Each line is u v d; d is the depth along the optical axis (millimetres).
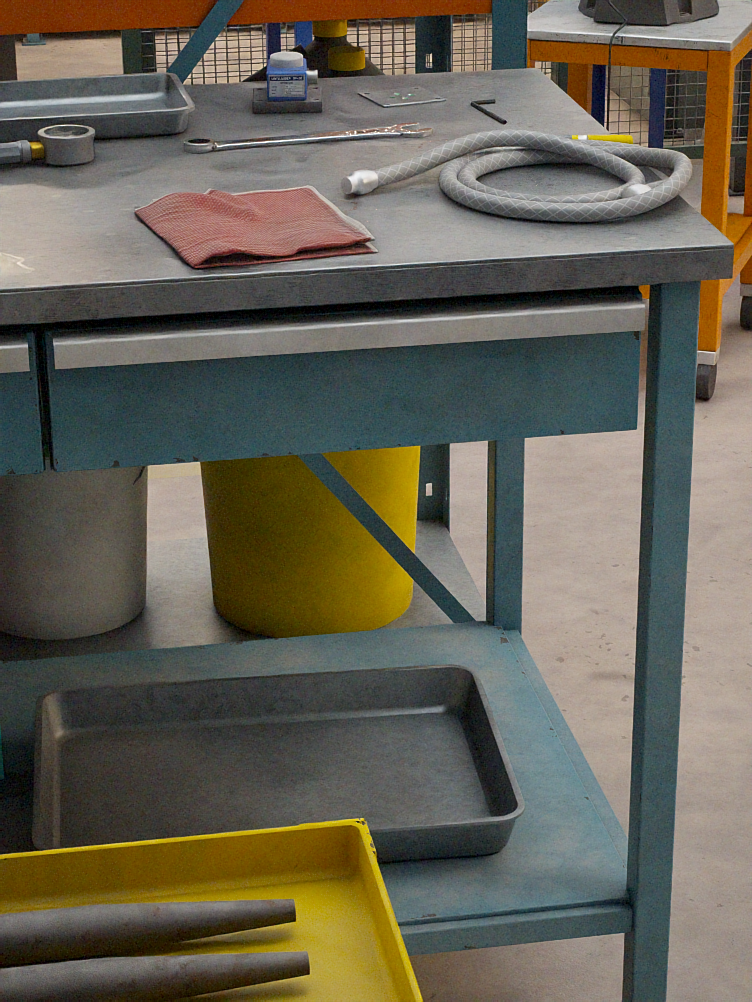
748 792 2770
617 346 1927
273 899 982
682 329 1927
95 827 2278
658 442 1964
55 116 2196
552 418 1942
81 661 2621
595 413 1947
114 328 1845
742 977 2418
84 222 1961
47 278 1816
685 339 1931
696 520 3525
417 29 2968
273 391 1890
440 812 2298
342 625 2886
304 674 2476
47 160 2134
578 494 3624
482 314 1868
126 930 963
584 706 2975
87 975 925
